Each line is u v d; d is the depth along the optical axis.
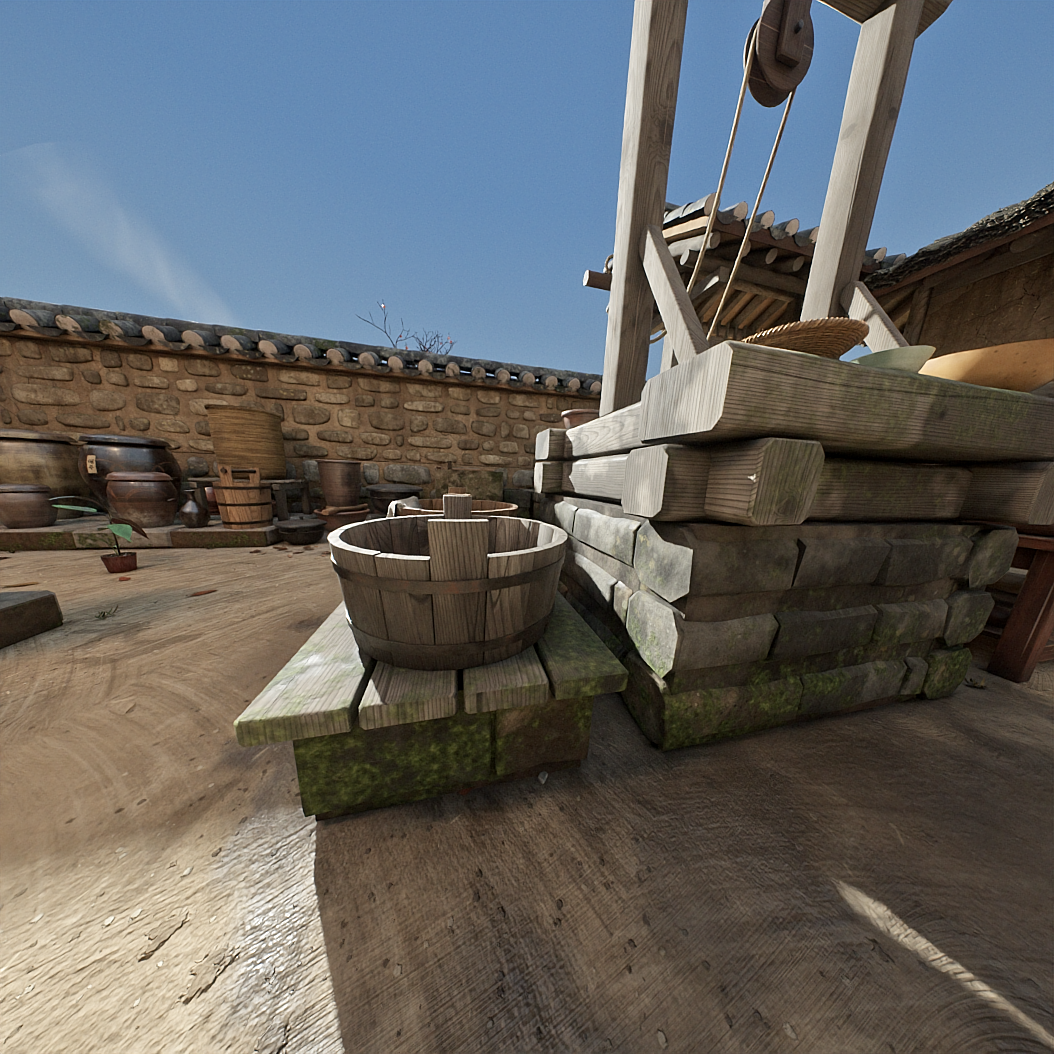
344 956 0.317
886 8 0.775
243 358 2.326
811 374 0.407
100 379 2.219
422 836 0.425
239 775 0.498
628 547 0.653
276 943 0.324
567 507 1.016
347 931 0.335
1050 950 0.341
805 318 0.961
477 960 0.318
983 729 0.657
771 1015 0.292
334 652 0.461
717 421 0.399
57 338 2.078
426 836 0.425
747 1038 0.279
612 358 0.809
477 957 0.320
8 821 0.423
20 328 2.023
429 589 0.380
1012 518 0.601
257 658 0.804
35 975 0.298
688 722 0.555
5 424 2.158
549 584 0.492
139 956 0.312
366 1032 0.275
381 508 2.131
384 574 0.383
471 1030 0.278
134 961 0.309
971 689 0.791
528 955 0.323
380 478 2.797
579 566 0.921
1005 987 0.314
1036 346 0.528
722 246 2.709
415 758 0.445
